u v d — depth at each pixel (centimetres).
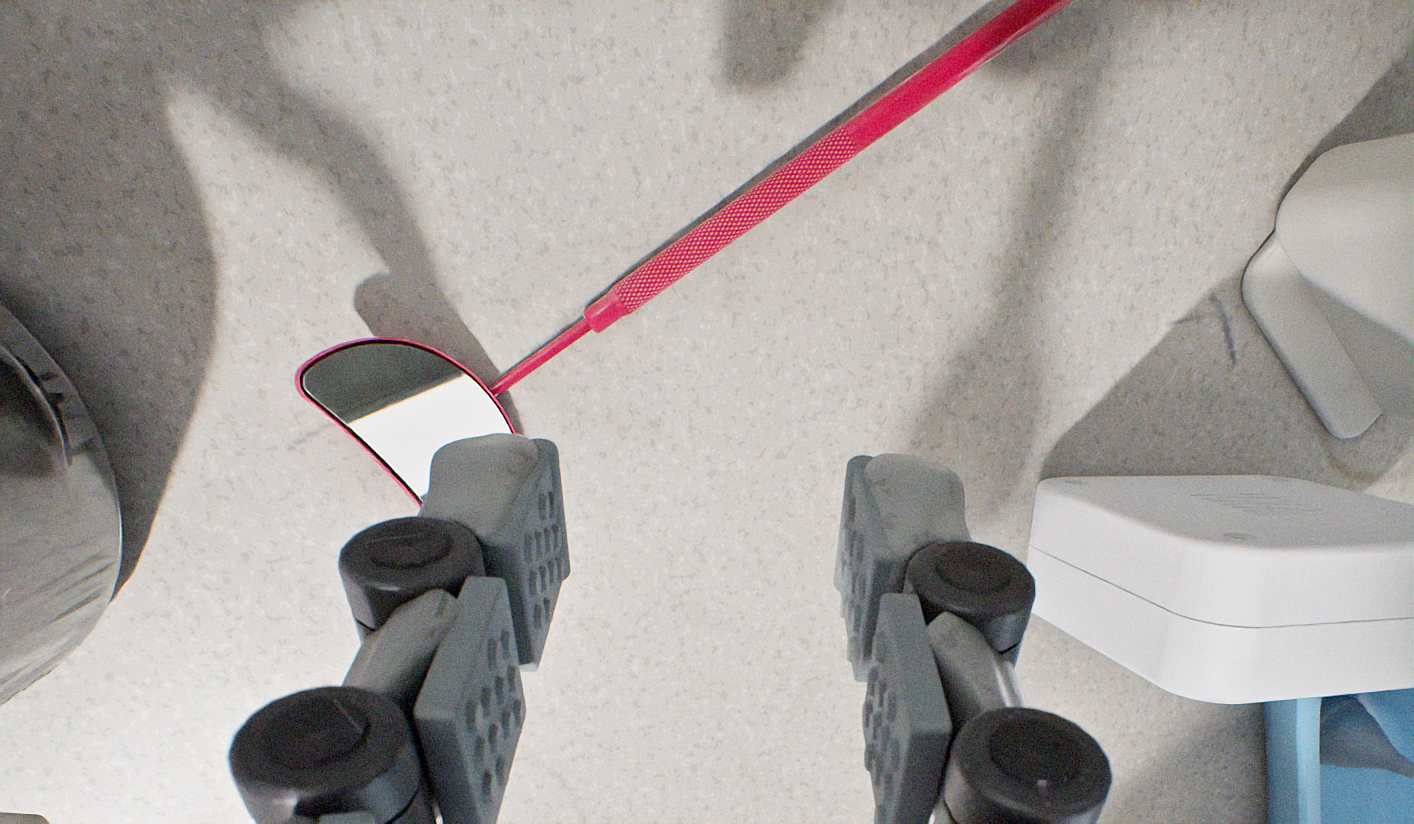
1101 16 19.9
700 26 18.0
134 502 18.8
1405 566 18.5
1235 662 18.5
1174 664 19.1
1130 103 20.8
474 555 9.1
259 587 20.2
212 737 21.2
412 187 17.9
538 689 22.9
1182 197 22.0
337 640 21.1
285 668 21.0
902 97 18.7
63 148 16.3
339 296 18.3
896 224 20.5
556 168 18.4
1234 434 25.2
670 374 20.6
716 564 22.8
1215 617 18.3
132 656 20.0
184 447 18.7
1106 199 21.6
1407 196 19.2
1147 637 19.7
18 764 20.3
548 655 22.6
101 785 21.0
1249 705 29.5
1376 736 28.6
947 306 21.6
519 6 17.1
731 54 18.4
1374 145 20.7
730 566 22.9
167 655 20.2
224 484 19.1
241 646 20.6
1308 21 21.1
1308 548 17.8
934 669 8.5
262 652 20.8
